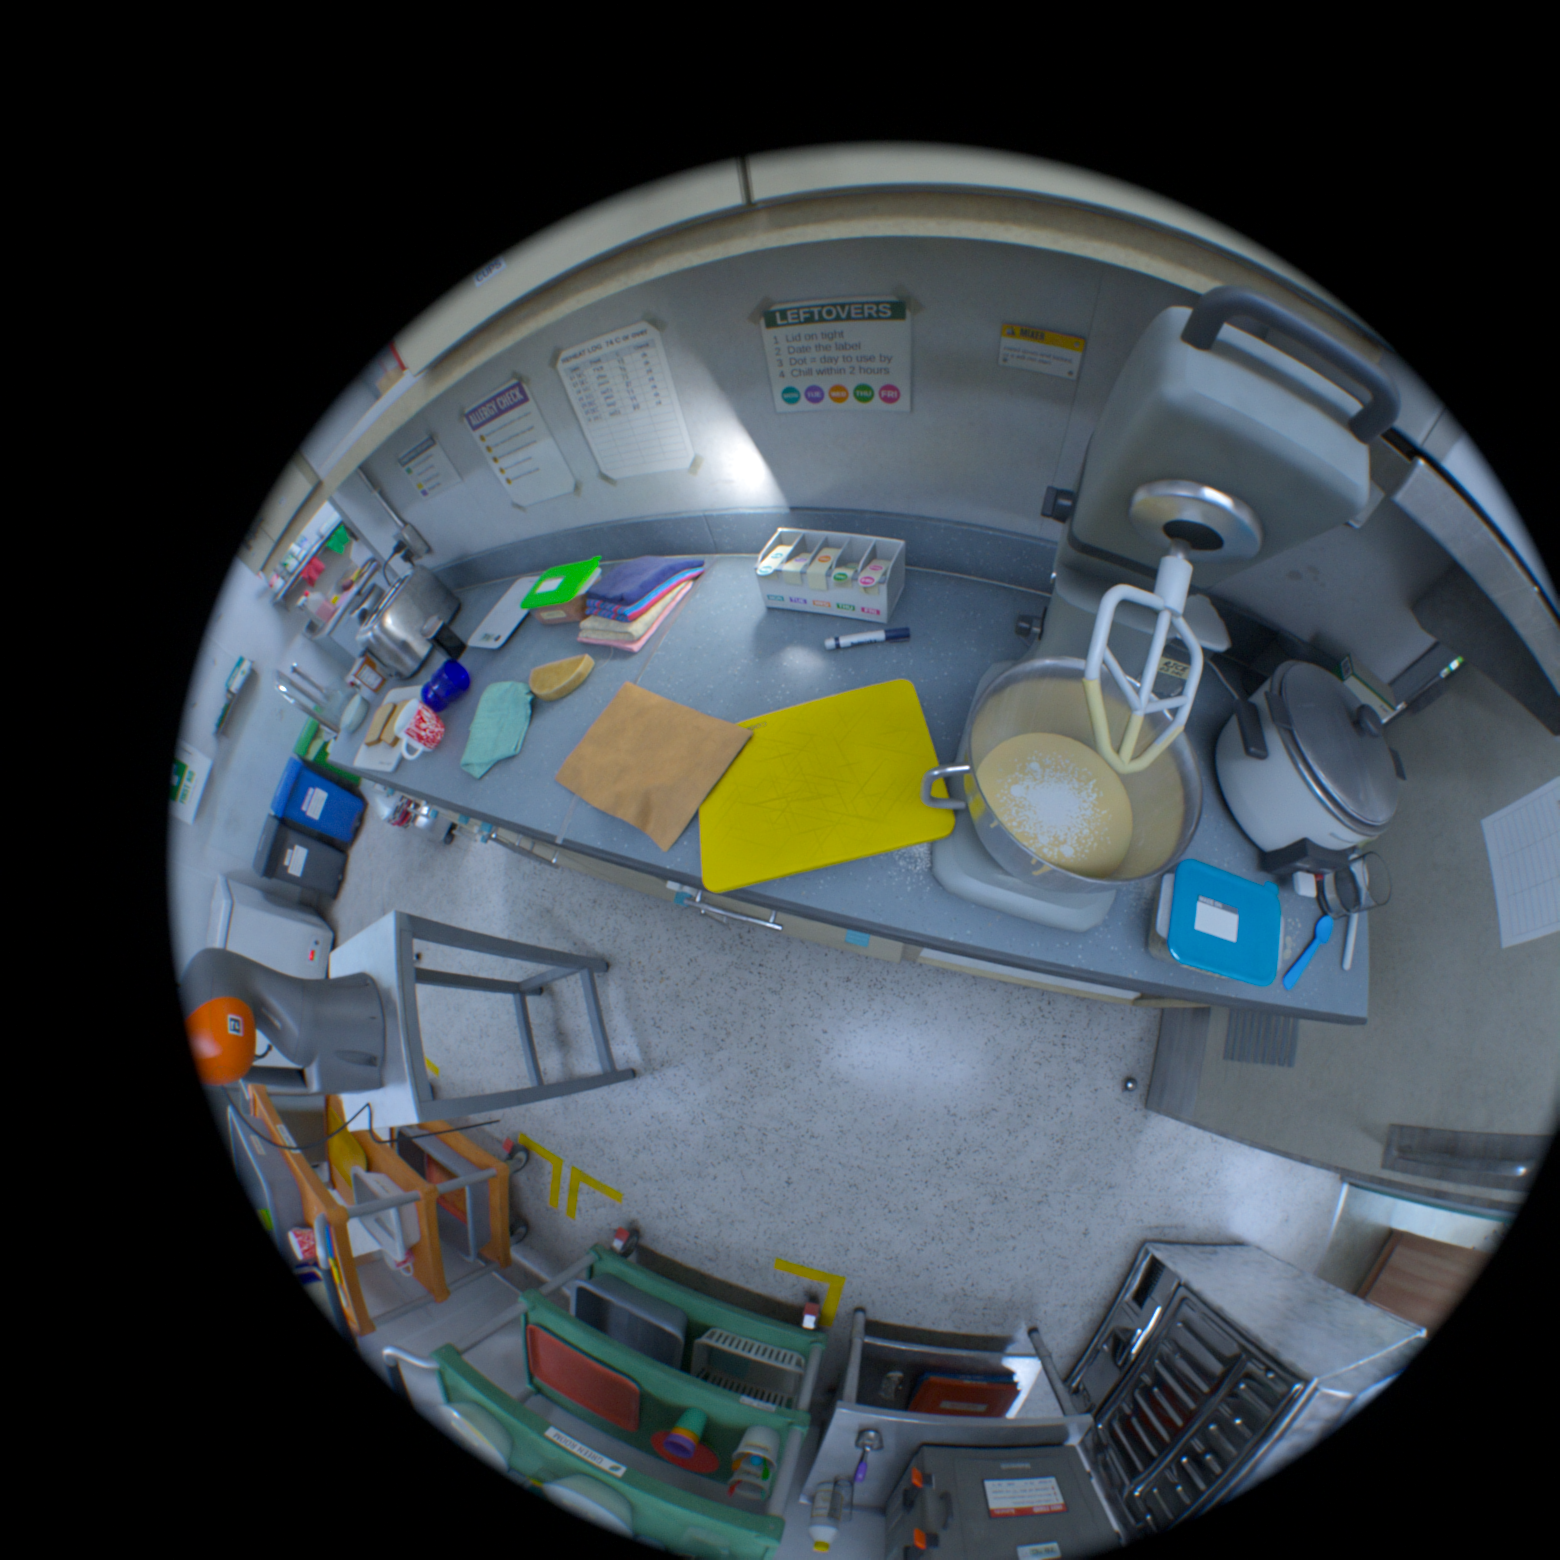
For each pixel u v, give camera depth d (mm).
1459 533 74
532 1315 558
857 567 582
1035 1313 995
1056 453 429
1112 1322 888
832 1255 1093
